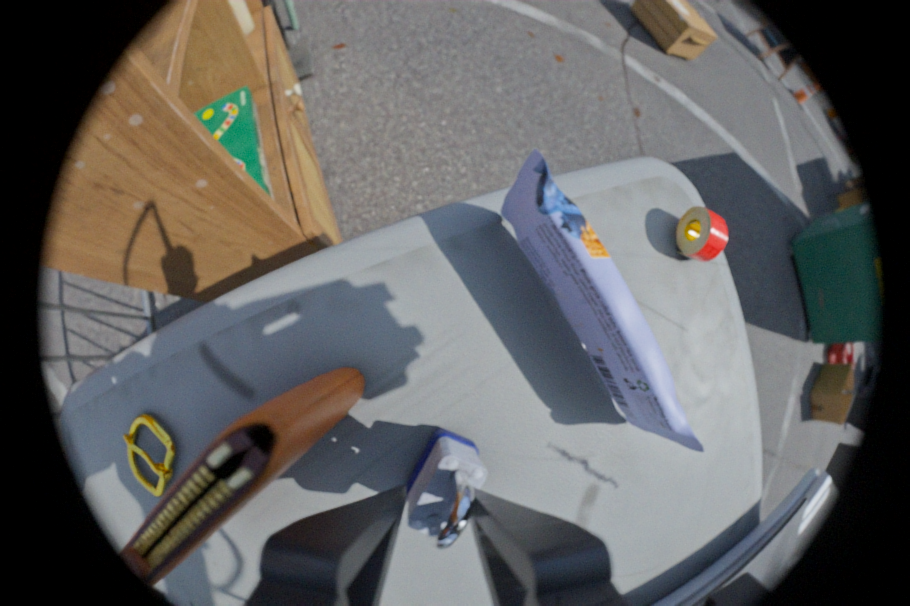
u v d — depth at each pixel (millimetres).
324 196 764
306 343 148
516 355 163
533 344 165
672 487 171
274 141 456
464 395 157
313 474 140
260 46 469
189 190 222
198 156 192
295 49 890
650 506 167
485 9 1080
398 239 160
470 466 117
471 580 145
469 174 961
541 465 159
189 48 275
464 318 161
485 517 87
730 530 178
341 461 144
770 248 1213
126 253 229
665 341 179
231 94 394
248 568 124
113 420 118
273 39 486
